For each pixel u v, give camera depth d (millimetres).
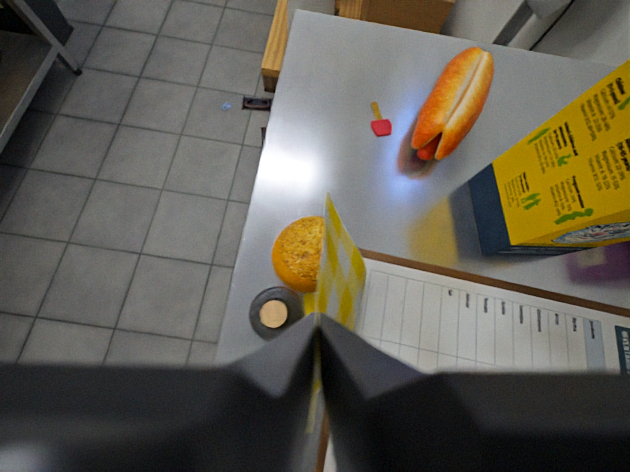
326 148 306
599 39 536
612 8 520
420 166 308
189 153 1249
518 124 337
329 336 67
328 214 188
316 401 231
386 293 257
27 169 1170
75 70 1300
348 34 361
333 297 157
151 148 1243
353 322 212
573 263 286
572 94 358
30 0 1175
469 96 276
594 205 176
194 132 1284
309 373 68
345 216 283
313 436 223
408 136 319
